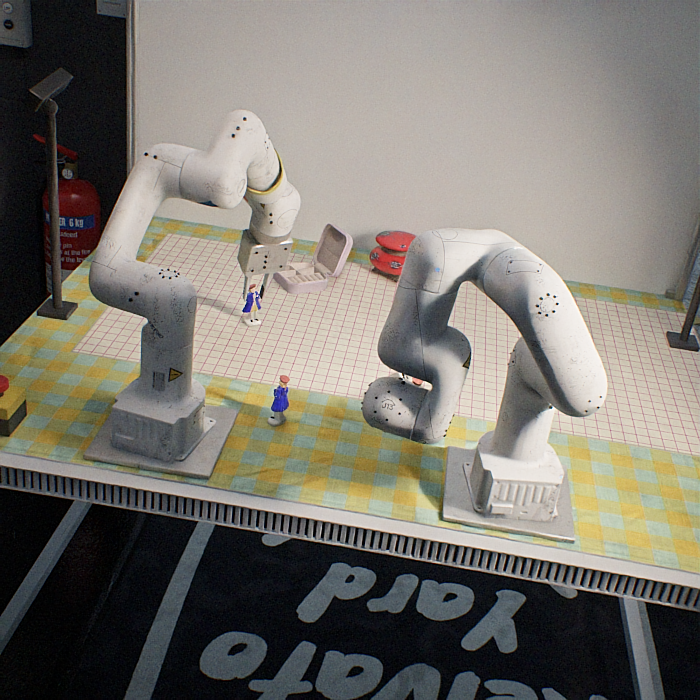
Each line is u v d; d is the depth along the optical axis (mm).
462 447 1678
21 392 1581
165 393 1526
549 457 1525
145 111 2307
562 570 1454
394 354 1312
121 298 1473
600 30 2087
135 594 2384
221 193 1495
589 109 2166
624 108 2155
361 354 1925
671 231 2269
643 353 2062
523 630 2421
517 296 1221
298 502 1500
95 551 2512
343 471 1579
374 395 1346
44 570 2129
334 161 2300
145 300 1458
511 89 2168
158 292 1451
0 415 1544
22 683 2132
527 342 1262
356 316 2068
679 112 2144
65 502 2668
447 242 1256
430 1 2106
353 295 2157
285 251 1842
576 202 2267
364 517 1486
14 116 2741
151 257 2214
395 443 1666
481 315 2138
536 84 2156
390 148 2267
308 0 2139
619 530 1524
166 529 2603
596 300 2273
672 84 2119
